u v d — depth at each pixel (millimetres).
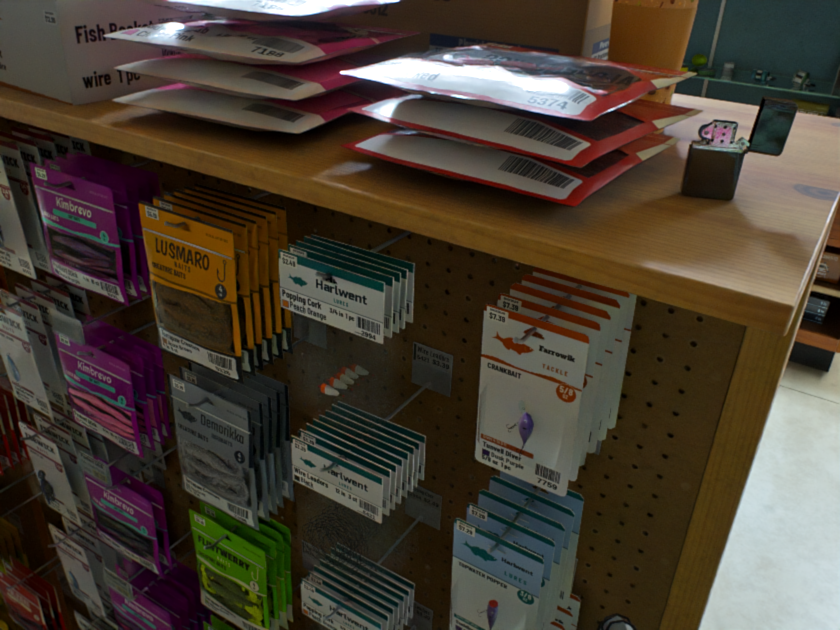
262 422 799
